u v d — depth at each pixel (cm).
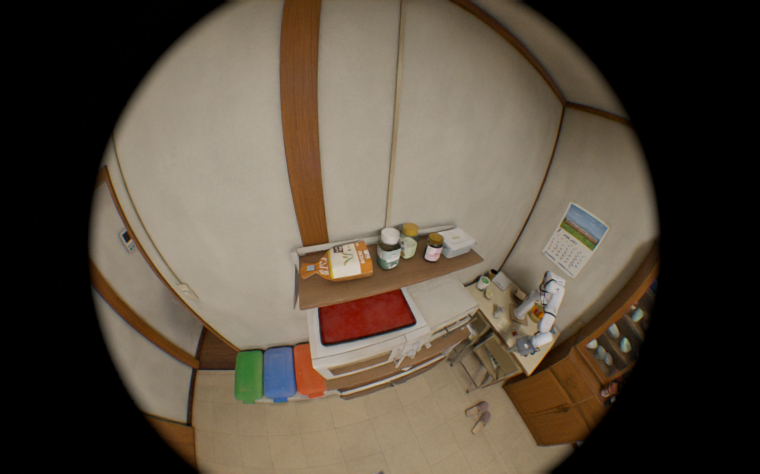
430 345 78.5
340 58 32.2
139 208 27.6
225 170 40.2
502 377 85.3
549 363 77.6
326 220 65.4
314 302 50.5
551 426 48.5
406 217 78.0
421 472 62.5
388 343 57.8
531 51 30.5
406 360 76.0
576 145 63.8
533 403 75.6
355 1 19.0
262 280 71.1
